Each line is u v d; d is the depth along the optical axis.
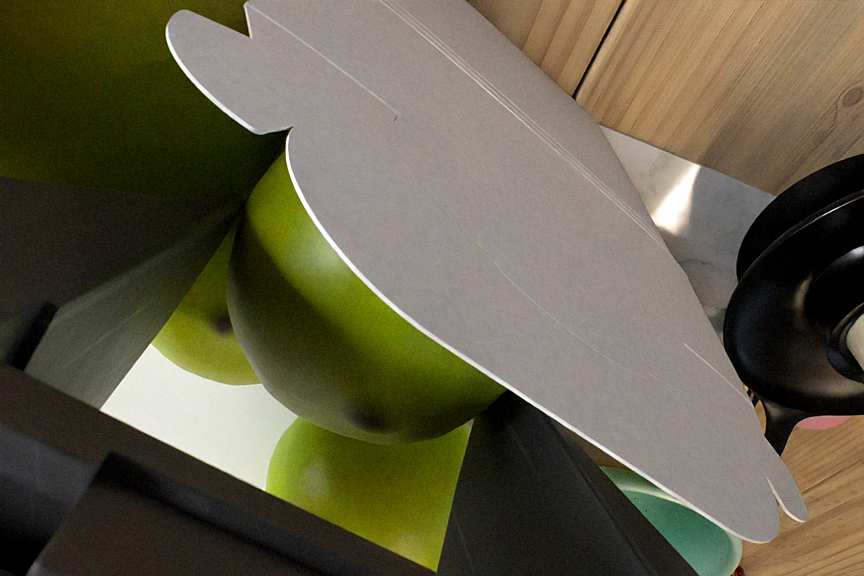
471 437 0.124
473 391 0.099
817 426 0.348
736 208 0.257
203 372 0.165
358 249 0.058
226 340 0.154
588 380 0.073
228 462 0.193
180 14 0.067
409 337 0.090
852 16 0.200
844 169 0.231
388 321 0.089
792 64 0.214
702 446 0.085
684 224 0.267
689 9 0.208
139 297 0.068
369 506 0.155
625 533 0.079
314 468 0.159
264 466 0.200
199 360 0.160
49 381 0.053
